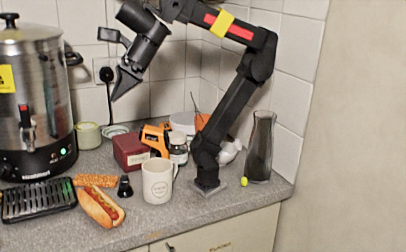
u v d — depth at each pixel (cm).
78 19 111.2
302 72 87.7
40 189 90.3
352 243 82.0
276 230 109.3
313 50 83.2
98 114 126.8
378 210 74.1
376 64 69.5
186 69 136.6
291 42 89.6
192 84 140.6
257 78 80.4
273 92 99.4
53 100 88.0
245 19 106.4
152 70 130.0
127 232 77.4
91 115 125.6
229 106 83.8
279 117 98.6
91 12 112.2
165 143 91.8
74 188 91.9
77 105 121.8
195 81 140.8
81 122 114.8
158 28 73.0
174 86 137.1
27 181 90.9
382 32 67.3
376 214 74.7
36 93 83.8
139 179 97.2
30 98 83.3
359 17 71.4
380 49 68.2
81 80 119.1
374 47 69.3
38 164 90.2
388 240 73.0
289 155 97.1
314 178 90.4
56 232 76.5
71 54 98.5
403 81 65.0
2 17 82.7
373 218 75.6
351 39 73.9
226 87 122.8
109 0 111.8
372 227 76.2
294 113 92.7
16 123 84.1
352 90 75.6
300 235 99.0
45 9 105.7
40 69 82.7
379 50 68.4
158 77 132.3
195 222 84.5
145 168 88.5
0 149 86.7
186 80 138.6
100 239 75.1
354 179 78.7
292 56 90.1
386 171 71.0
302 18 84.9
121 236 76.2
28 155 88.1
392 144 68.9
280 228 107.2
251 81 85.0
